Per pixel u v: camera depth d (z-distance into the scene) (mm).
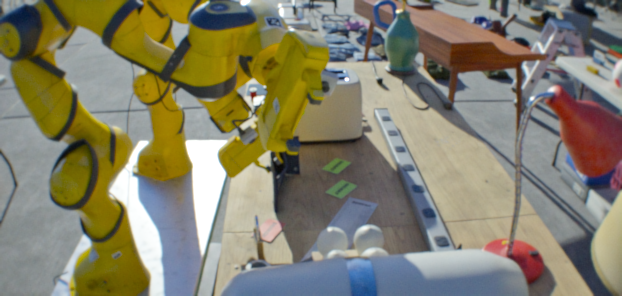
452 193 1227
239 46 799
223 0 794
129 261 1058
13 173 2739
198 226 1345
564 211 2588
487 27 6471
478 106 3982
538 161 3128
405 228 1097
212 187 1531
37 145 3310
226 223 1111
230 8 779
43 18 783
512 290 458
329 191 1235
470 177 1297
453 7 7939
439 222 1059
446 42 2567
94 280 1038
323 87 780
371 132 1546
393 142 1409
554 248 1008
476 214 1141
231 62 816
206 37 762
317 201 1198
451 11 7607
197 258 1220
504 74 4642
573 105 787
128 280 1058
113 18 777
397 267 471
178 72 840
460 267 469
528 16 7670
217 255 1813
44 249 2241
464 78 4613
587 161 817
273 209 1165
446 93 4237
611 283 464
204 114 3803
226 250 1023
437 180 1285
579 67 2662
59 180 857
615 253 468
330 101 1407
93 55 5450
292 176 1304
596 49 5978
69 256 2211
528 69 4017
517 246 988
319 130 1444
